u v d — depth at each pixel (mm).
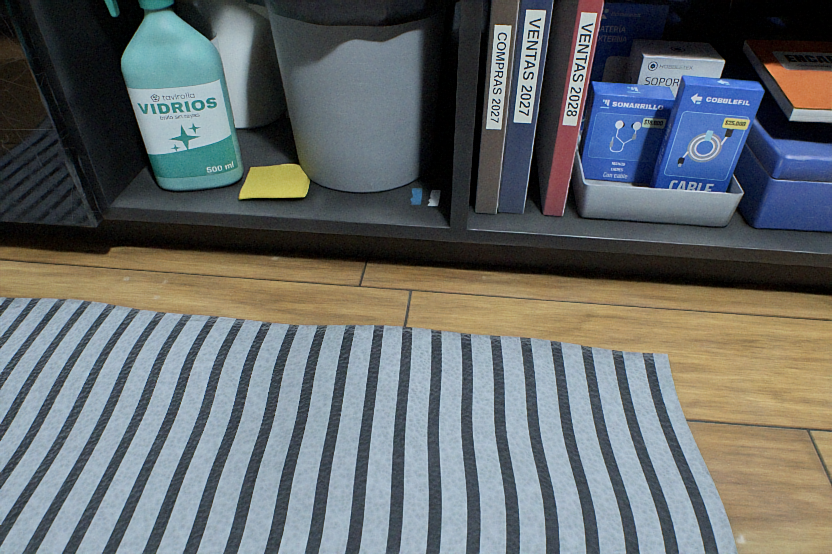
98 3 593
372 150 624
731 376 563
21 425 509
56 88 553
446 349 581
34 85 532
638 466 482
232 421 515
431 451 493
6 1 485
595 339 601
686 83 551
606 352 579
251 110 770
